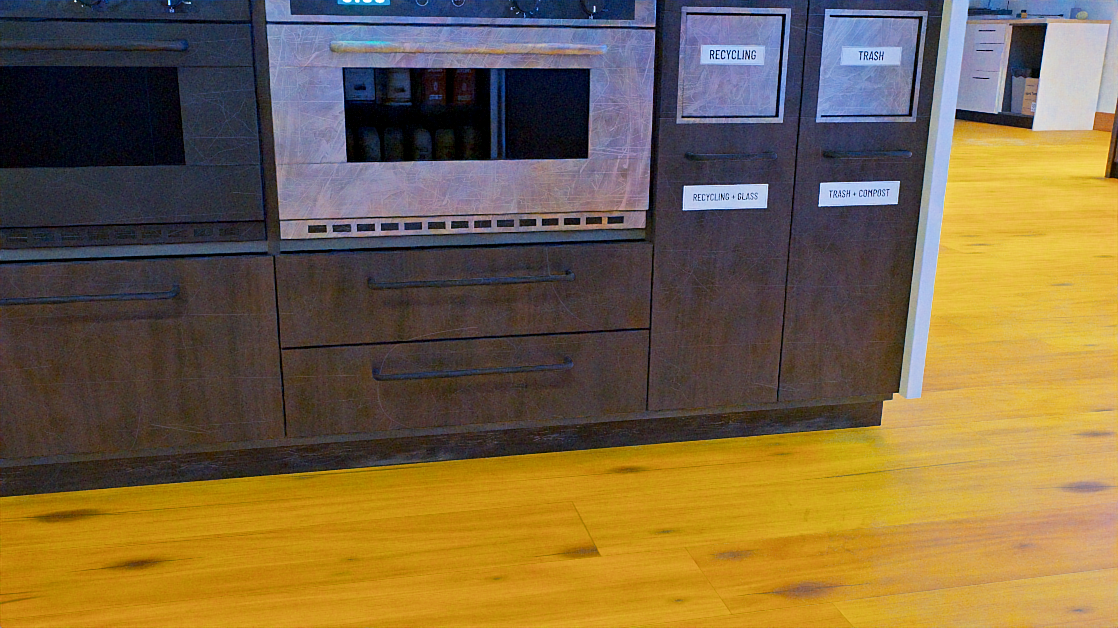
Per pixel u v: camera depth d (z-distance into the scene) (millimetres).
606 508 1569
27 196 1408
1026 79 8367
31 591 1318
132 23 1378
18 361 1466
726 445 1816
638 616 1278
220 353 1529
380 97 1517
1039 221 4105
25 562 1390
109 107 1437
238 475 1659
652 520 1532
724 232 1660
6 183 1397
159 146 1466
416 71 1518
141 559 1401
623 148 1582
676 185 1619
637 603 1307
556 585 1348
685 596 1325
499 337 1627
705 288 1680
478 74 1540
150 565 1386
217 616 1267
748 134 1622
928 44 1649
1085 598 1331
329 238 1539
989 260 3367
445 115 1546
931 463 1749
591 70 1537
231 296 1509
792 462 1747
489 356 1628
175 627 1243
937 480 1682
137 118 1449
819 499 1608
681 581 1361
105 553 1416
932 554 1440
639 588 1343
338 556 1416
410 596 1317
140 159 1465
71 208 1425
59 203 1420
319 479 1659
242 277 1505
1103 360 2325
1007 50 8577
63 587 1329
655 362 1697
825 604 1310
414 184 1524
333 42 1404
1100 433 1892
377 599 1309
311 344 1557
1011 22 8418
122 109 1441
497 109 1561
